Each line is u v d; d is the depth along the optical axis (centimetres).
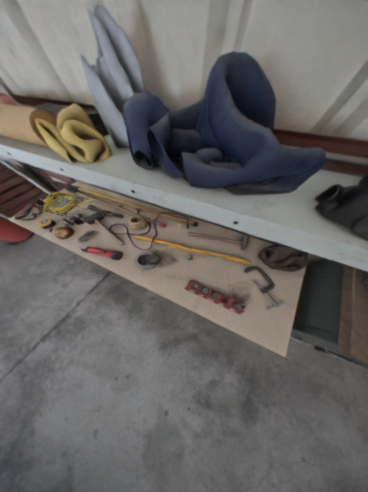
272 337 49.5
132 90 30.9
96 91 30.9
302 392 92.1
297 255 60.4
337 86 25.7
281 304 55.3
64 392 94.3
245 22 24.3
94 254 69.5
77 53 37.8
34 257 152.1
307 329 53.5
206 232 75.6
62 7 31.6
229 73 20.5
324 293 56.4
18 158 52.5
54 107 49.9
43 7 32.9
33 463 78.9
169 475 75.9
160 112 25.7
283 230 27.1
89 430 85.1
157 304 123.5
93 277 138.3
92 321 117.2
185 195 31.3
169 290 59.1
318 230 25.3
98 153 38.9
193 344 107.3
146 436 83.4
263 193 30.1
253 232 31.8
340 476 74.7
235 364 100.4
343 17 20.6
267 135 20.2
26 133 38.9
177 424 85.7
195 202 31.0
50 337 111.6
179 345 107.1
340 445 80.2
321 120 30.6
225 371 98.5
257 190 30.7
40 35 37.6
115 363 102.1
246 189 31.1
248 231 32.3
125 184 36.7
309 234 25.2
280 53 25.4
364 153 31.6
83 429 85.3
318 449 79.6
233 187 31.5
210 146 30.0
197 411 88.4
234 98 23.9
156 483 74.7
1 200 102.8
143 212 84.9
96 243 73.1
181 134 30.1
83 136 35.9
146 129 27.4
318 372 97.2
